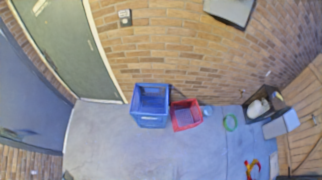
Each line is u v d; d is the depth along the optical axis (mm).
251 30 354
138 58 768
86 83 1100
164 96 1180
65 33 452
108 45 639
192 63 771
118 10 405
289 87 573
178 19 467
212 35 516
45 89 734
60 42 509
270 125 823
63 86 1140
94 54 717
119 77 971
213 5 273
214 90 1070
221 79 894
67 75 941
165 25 515
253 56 539
